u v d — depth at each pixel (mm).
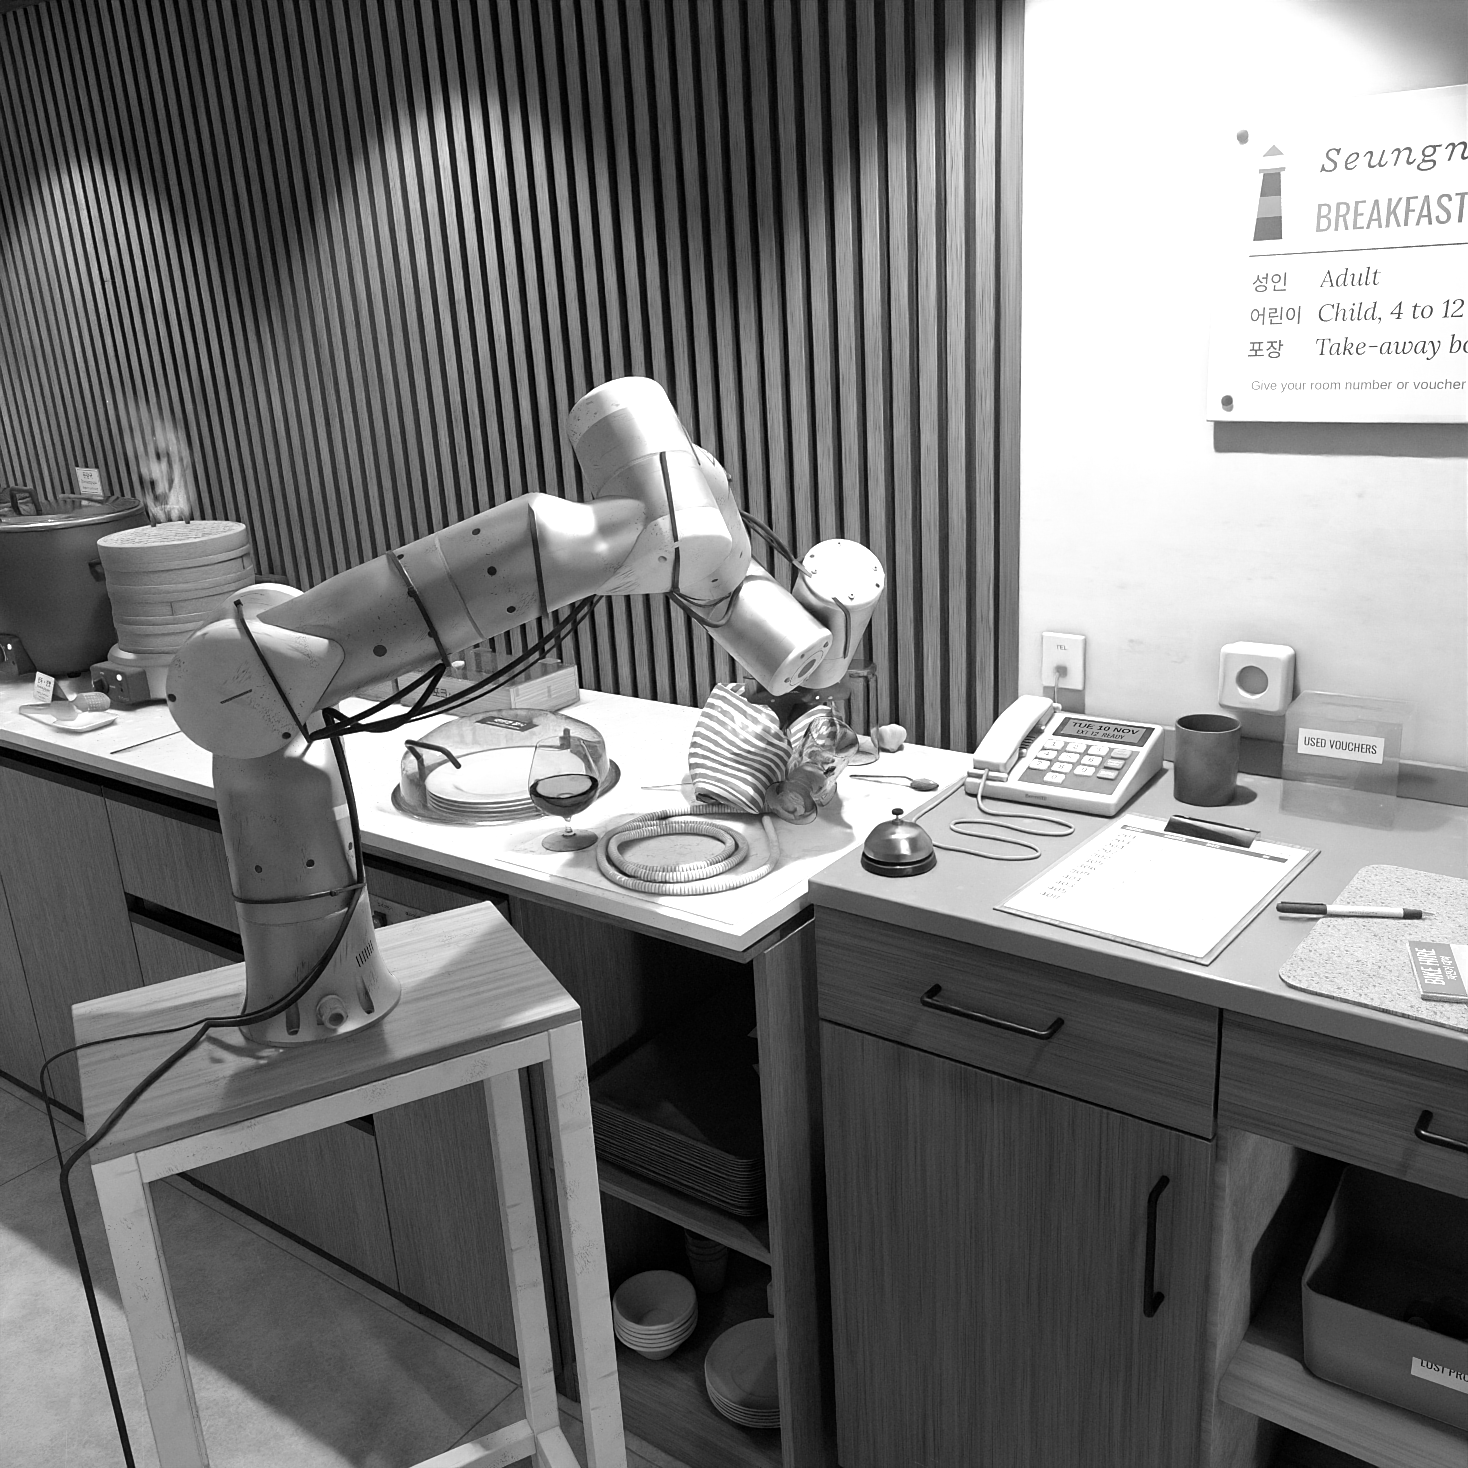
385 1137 2120
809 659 1601
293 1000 1320
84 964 2573
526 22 2134
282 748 1299
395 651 1209
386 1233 2200
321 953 1340
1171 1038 1343
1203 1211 1377
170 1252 2437
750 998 2134
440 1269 2134
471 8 2193
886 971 1530
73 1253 2451
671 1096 1891
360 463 2667
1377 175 1504
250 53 2517
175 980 1490
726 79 1975
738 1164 1728
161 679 2502
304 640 1187
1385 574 1628
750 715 1958
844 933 1551
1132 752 1736
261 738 1198
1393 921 1366
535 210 2245
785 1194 1676
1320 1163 1733
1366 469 1608
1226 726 1706
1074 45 1666
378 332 2527
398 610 1195
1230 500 1709
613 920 1649
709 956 2162
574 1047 1395
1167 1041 1347
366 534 2711
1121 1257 1452
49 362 3208
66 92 2888
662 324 2145
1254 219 1588
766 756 1889
